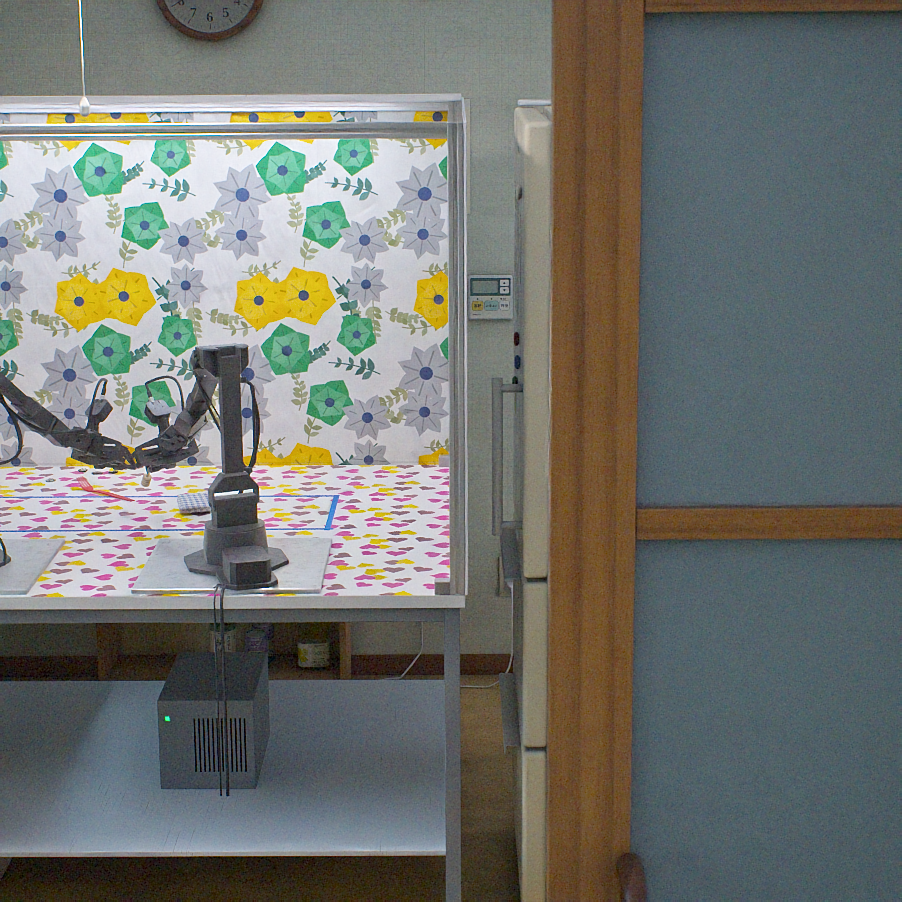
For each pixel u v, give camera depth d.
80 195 4.641
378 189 4.634
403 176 4.627
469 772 4.857
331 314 4.703
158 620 3.733
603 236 1.599
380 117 4.596
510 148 5.242
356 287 4.688
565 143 1.582
